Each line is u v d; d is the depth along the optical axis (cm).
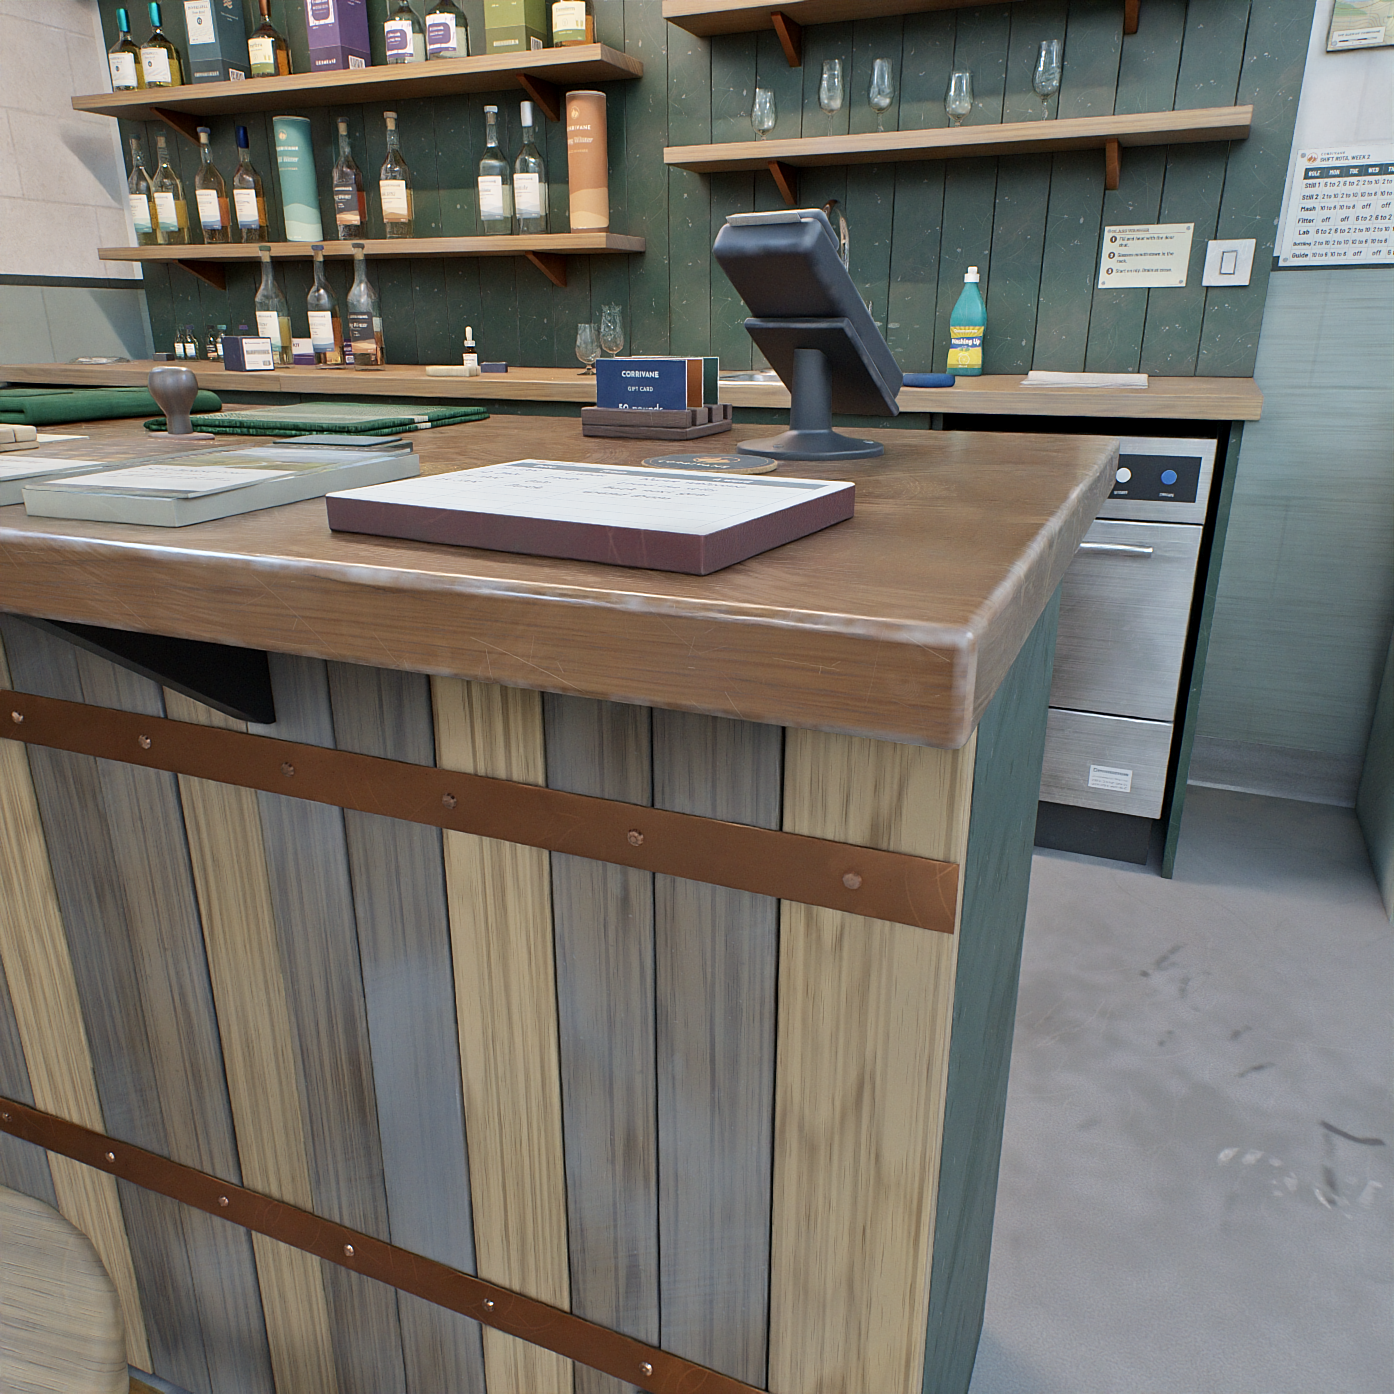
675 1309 81.4
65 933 98.9
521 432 100.3
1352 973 188.2
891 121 246.2
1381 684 241.1
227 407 127.7
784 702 40.2
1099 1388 115.9
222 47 292.6
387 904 80.9
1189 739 209.7
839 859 64.3
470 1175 86.5
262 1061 92.7
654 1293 82.0
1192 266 231.5
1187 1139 150.4
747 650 40.1
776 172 248.0
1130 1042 170.3
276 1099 93.5
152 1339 113.6
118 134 334.2
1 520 56.9
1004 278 246.4
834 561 47.2
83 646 67.1
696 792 67.2
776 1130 72.6
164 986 94.8
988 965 81.6
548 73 260.5
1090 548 199.0
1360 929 201.6
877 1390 75.8
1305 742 251.9
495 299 298.3
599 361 95.8
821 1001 68.1
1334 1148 149.0
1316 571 240.8
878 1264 72.5
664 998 73.1
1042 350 247.7
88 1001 100.3
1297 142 219.9
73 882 95.8
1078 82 230.0
